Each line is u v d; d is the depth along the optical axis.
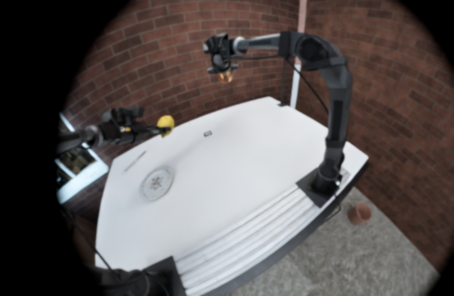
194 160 0.573
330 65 0.167
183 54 0.660
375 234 1.003
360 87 0.904
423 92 0.476
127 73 0.489
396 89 0.647
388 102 0.753
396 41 0.453
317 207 0.380
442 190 0.514
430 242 0.615
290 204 0.391
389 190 1.017
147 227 0.338
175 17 0.449
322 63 0.173
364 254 0.888
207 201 0.434
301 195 0.412
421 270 0.582
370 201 1.279
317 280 0.797
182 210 0.402
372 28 0.529
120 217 0.339
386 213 1.108
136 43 0.412
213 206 0.422
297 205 0.388
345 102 0.204
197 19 0.537
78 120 0.365
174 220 0.373
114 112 0.217
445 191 0.489
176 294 0.190
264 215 0.367
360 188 1.363
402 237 0.906
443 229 0.496
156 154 0.606
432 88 0.406
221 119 0.836
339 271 0.824
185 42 0.609
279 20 0.818
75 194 0.493
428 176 0.621
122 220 0.333
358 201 1.295
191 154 0.602
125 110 0.243
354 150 0.627
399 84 0.609
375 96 0.828
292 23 0.888
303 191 0.416
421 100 0.513
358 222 1.043
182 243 0.324
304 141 0.669
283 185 0.485
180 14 0.452
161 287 0.173
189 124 0.811
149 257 0.270
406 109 0.645
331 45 0.149
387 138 0.886
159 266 0.231
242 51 0.288
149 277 0.161
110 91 0.467
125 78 0.498
